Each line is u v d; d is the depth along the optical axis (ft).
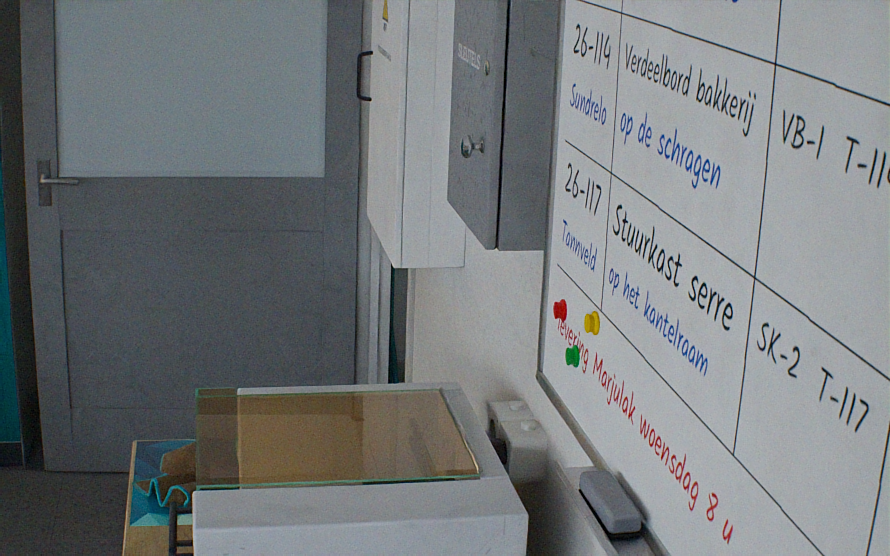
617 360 4.875
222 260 13.134
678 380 4.238
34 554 11.864
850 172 3.041
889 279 2.868
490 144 5.819
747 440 3.684
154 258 13.039
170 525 5.862
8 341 13.114
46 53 12.218
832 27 3.099
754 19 3.561
